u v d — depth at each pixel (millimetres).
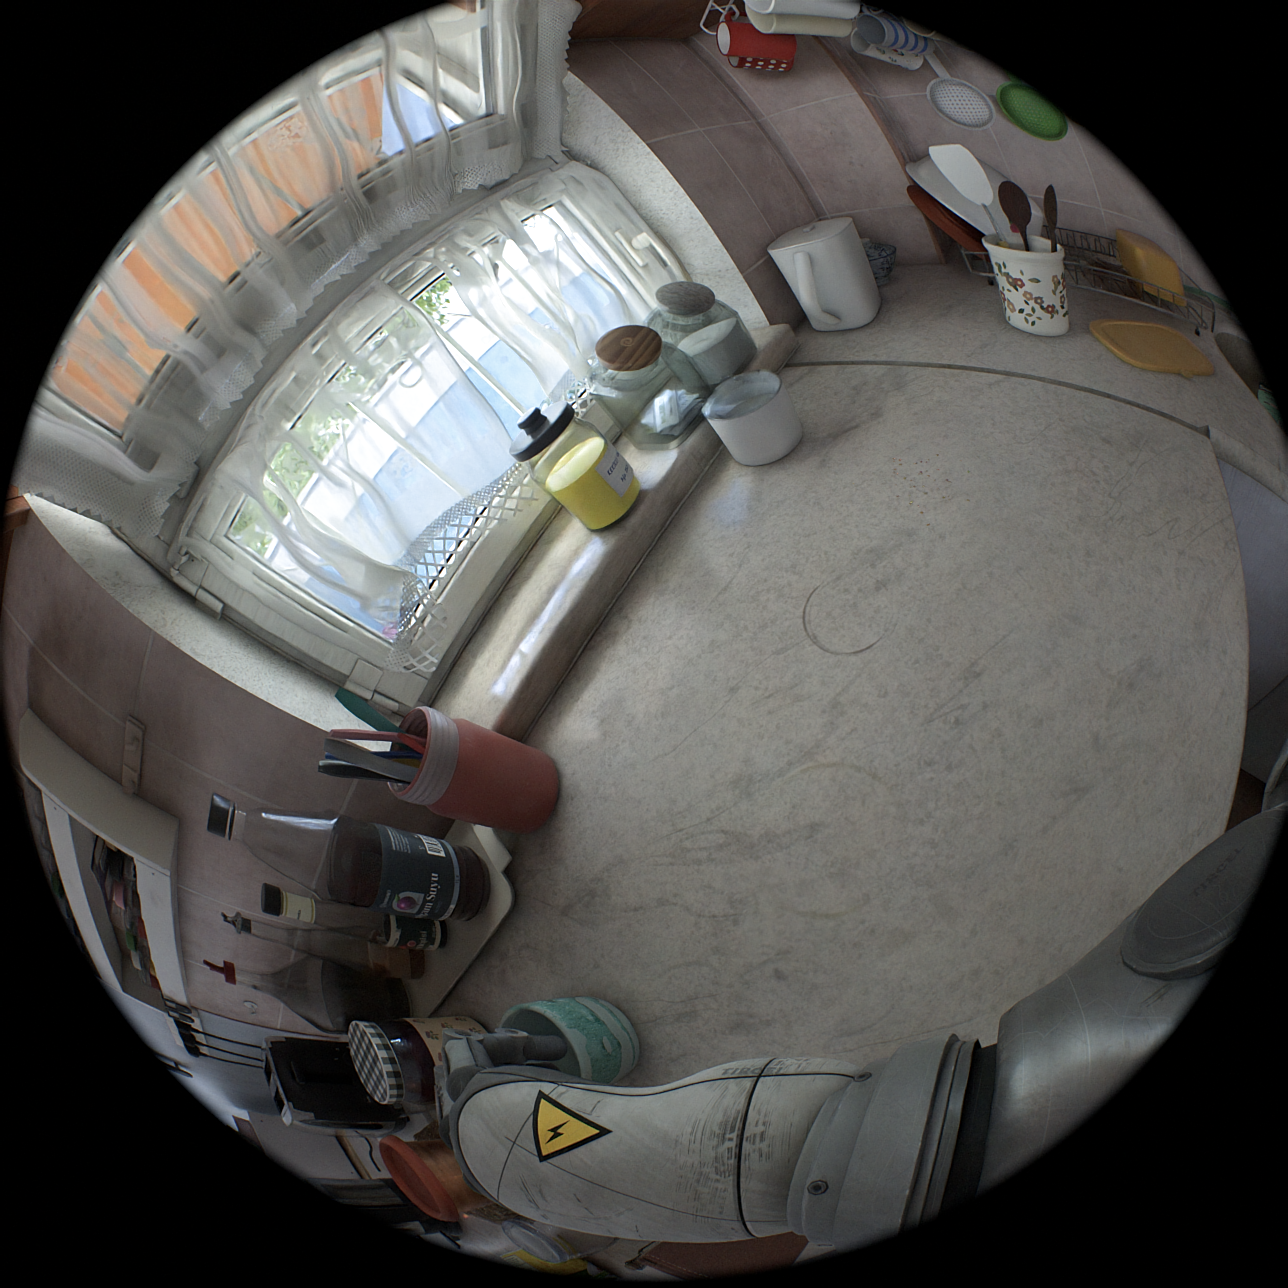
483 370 503
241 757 241
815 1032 153
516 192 282
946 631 238
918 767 211
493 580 502
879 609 275
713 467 463
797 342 504
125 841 95
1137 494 160
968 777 189
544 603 441
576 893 293
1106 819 118
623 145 279
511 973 278
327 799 311
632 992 224
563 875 309
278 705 267
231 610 288
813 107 245
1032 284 213
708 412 411
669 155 295
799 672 290
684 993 208
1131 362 167
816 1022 157
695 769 298
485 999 272
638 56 159
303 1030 273
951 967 135
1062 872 123
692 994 205
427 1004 293
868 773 228
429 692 484
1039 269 188
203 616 248
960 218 299
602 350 377
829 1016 156
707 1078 54
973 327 334
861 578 295
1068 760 152
